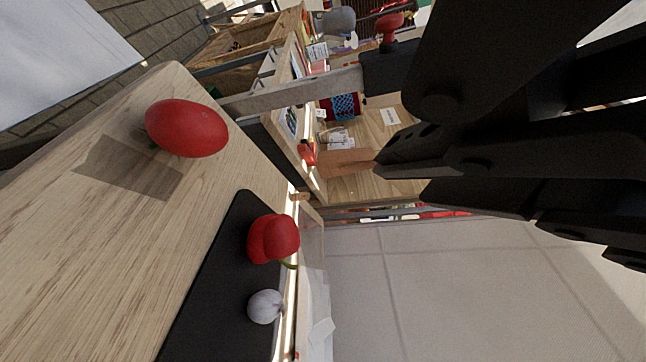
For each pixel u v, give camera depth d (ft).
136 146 0.537
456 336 1.737
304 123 2.131
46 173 0.374
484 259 2.041
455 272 2.035
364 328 1.931
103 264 0.428
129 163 0.513
